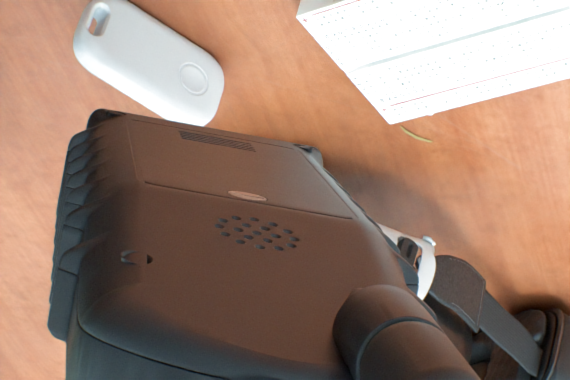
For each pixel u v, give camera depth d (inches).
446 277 21.41
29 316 27.71
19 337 28.39
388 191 22.61
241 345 8.58
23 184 24.45
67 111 22.71
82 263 9.78
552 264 23.18
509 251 23.15
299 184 12.10
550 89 20.17
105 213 10.31
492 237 22.97
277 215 10.71
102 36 19.94
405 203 22.75
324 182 12.48
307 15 19.45
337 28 19.52
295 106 21.53
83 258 9.82
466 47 19.33
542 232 22.61
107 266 9.42
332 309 9.35
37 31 21.42
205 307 8.97
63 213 11.20
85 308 9.09
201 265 9.56
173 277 9.28
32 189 24.50
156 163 11.72
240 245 10.02
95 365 8.79
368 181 22.52
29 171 24.13
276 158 13.30
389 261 10.46
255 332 8.79
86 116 22.71
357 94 21.05
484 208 22.45
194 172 11.65
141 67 20.13
